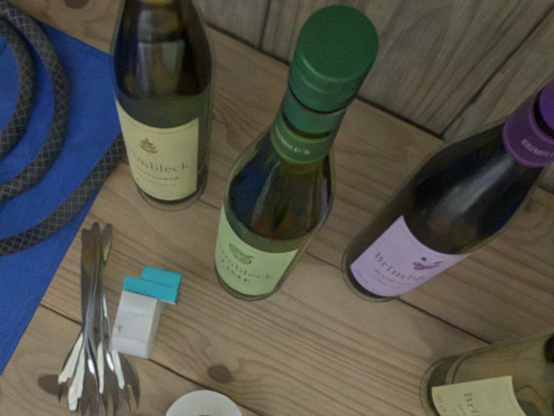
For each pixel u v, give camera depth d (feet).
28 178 1.446
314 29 0.606
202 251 1.479
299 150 0.761
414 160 1.492
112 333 1.435
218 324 1.467
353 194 1.487
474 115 1.424
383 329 1.465
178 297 1.379
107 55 1.510
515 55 1.215
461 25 1.203
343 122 1.500
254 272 1.180
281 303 1.470
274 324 1.467
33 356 1.464
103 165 1.442
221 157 1.495
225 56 1.512
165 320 1.468
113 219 1.486
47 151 1.447
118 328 1.281
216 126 1.500
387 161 1.492
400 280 1.233
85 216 1.483
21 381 1.460
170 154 1.154
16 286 1.473
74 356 1.438
